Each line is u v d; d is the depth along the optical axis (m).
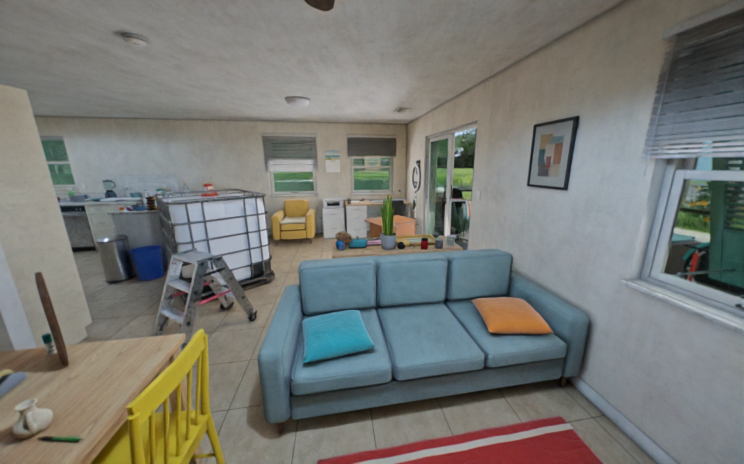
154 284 3.542
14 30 1.770
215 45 2.002
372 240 2.579
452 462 1.410
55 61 2.299
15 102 1.983
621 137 1.525
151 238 3.869
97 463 1.003
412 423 1.629
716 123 1.122
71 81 2.847
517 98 2.366
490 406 1.742
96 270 4.021
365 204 5.511
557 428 1.585
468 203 6.478
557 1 1.475
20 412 0.793
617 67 1.531
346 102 3.856
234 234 3.151
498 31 1.806
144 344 1.221
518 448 1.478
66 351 1.144
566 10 1.562
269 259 3.521
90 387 0.986
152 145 5.185
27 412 0.800
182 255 2.410
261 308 2.940
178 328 2.586
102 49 2.064
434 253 2.301
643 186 1.427
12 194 1.940
